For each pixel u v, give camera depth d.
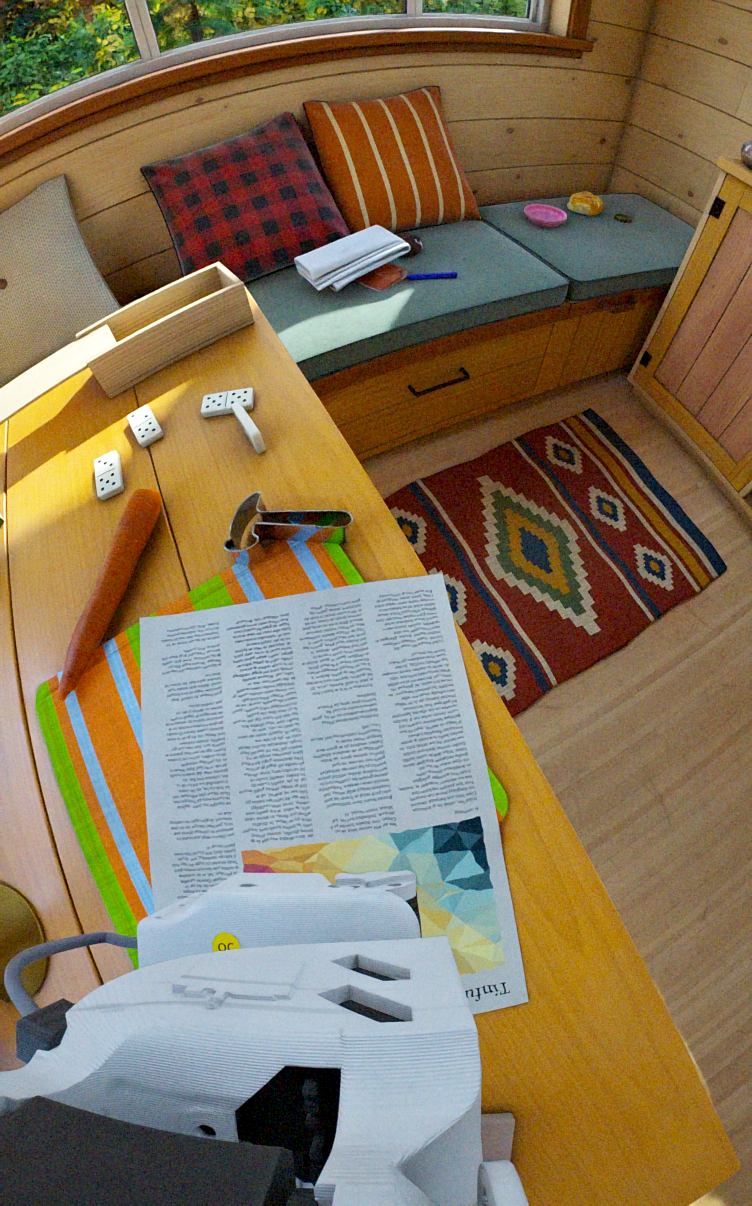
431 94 0.810
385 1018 0.051
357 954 0.071
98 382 0.418
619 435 1.283
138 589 0.318
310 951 0.071
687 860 0.833
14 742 0.277
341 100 0.790
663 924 0.785
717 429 1.066
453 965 0.062
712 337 0.935
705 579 1.079
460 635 0.293
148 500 0.320
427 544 1.162
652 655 1.021
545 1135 0.168
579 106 0.940
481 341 0.960
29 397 0.354
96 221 0.816
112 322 0.393
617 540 1.140
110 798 0.259
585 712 0.982
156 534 0.336
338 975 0.061
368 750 0.264
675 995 0.716
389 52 0.696
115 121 0.637
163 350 0.398
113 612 0.302
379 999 0.053
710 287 0.860
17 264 0.710
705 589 1.076
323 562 0.314
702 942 0.755
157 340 0.385
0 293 0.731
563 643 1.043
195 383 0.401
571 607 1.076
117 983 0.056
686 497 1.188
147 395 0.401
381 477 1.255
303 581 0.309
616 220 1.045
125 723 0.277
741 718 0.942
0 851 0.247
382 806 0.251
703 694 0.974
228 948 0.080
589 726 0.970
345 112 0.781
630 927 0.792
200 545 0.329
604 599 1.079
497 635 1.061
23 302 0.750
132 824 0.252
